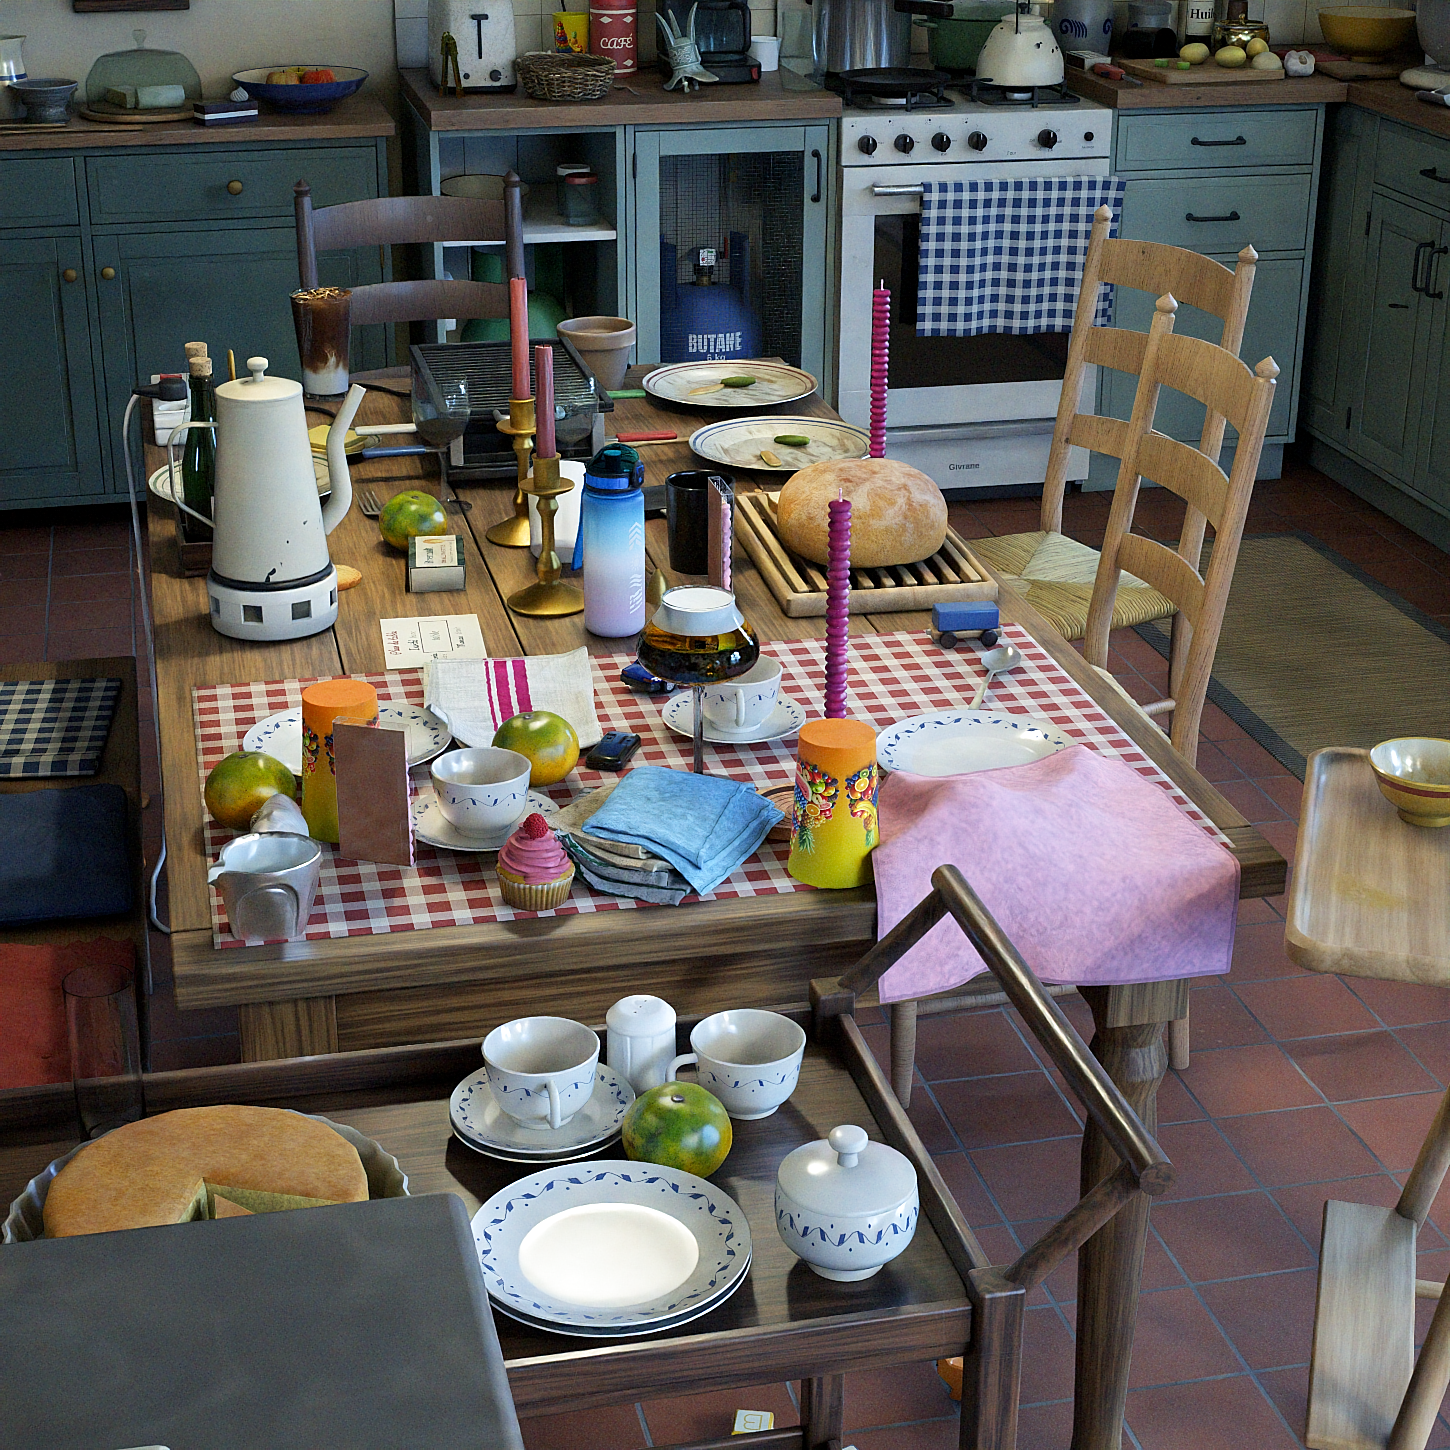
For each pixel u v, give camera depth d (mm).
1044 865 2114
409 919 2046
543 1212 1746
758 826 2181
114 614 4893
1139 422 3301
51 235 5059
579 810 2168
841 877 2098
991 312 5312
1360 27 5570
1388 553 5270
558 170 5257
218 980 1970
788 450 3280
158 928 3653
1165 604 3673
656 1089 1814
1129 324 5481
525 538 2934
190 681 2535
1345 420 5578
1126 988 2254
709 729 2400
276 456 2579
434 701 2468
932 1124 3168
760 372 3626
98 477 5268
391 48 5473
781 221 5618
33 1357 526
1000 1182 3045
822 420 3364
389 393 3570
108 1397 514
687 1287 1663
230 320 5208
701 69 5149
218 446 2595
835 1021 1995
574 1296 1658
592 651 2618
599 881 2085
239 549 2607
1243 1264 2887
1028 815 2138
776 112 5093
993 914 2106
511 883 2050
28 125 5035
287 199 5137
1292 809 4062
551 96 5054
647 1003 1915
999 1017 3423
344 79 5343
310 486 2620
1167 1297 2827
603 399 3144
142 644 4741
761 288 5848
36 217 5039
